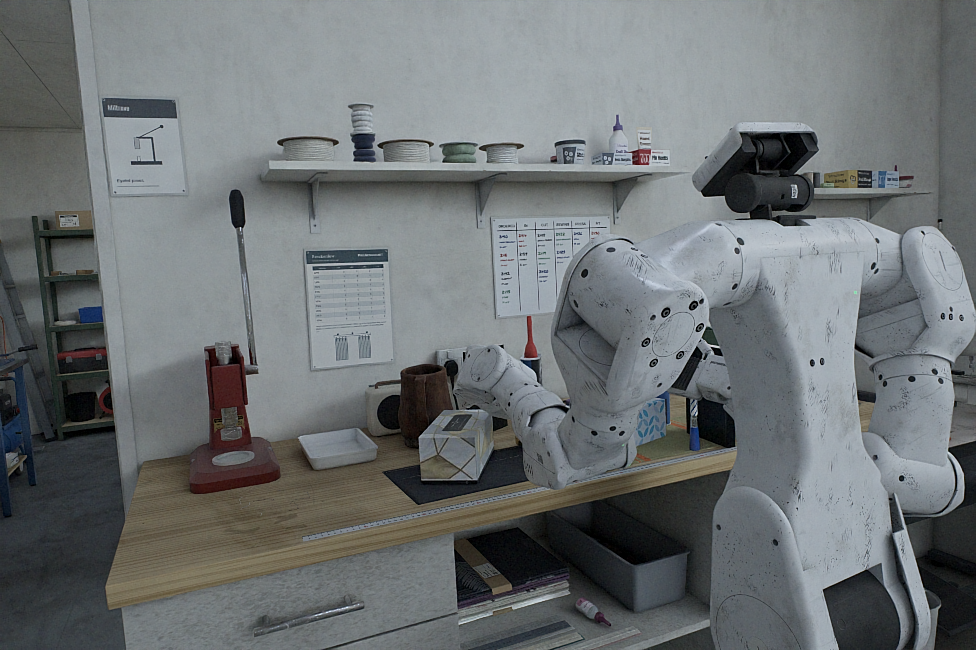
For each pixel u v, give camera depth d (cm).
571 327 77.9
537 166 166.0
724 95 213.8
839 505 75.9
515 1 182.0
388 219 171.8
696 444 136.3
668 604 152.7
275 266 161.2
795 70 225.6
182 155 150.9
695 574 154.7
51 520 368.2
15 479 450.6
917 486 80.7
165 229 150.9
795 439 74.8
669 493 161.0
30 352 574.6
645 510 170.7
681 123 207.7
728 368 82.0
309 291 164.5
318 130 163.1
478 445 126.3
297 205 162.3
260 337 160.9
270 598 102.9
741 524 76.0
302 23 159.8
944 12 252.8
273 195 159.9
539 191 189.0
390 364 174.7
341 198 166.5
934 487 81.0
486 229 183.2
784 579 71.5
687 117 208.4
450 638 116.0
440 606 114.8
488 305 185.0
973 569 250.3
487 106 180.8
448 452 123.8
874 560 78.4
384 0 167.4
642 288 66.3
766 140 79.9
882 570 79.0
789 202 80.3
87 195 589.3
